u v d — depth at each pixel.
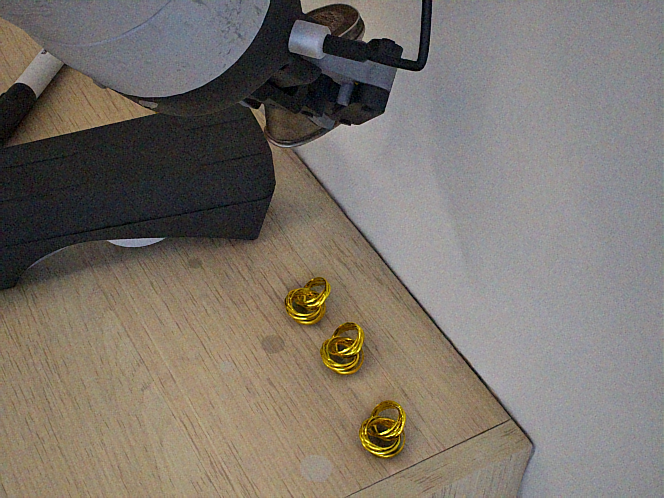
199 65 0.336
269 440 0.557
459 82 0.519
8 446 0.547
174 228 0.617
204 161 0.601
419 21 0.532
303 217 0.669
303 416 0.568
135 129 0.618
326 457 0.552
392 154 0.601
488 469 0.555
